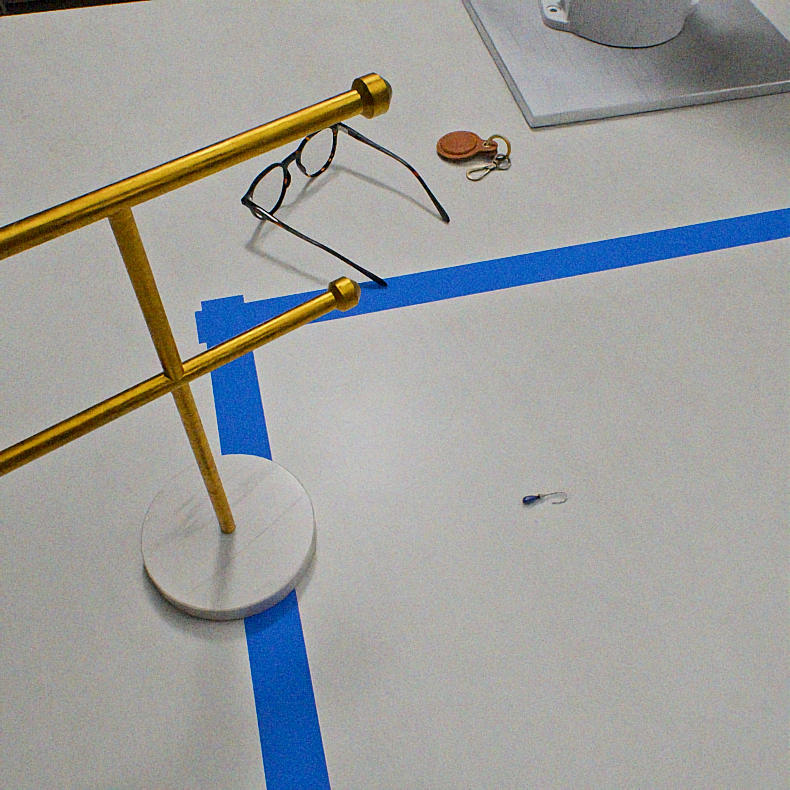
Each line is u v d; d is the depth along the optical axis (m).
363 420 0.616
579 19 0.897
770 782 0.470
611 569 0.547
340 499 0.576
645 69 0.870
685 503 0.577
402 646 0.515
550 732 0.485
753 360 0.655
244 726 0.485
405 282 0.701
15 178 0.777
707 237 0.738
